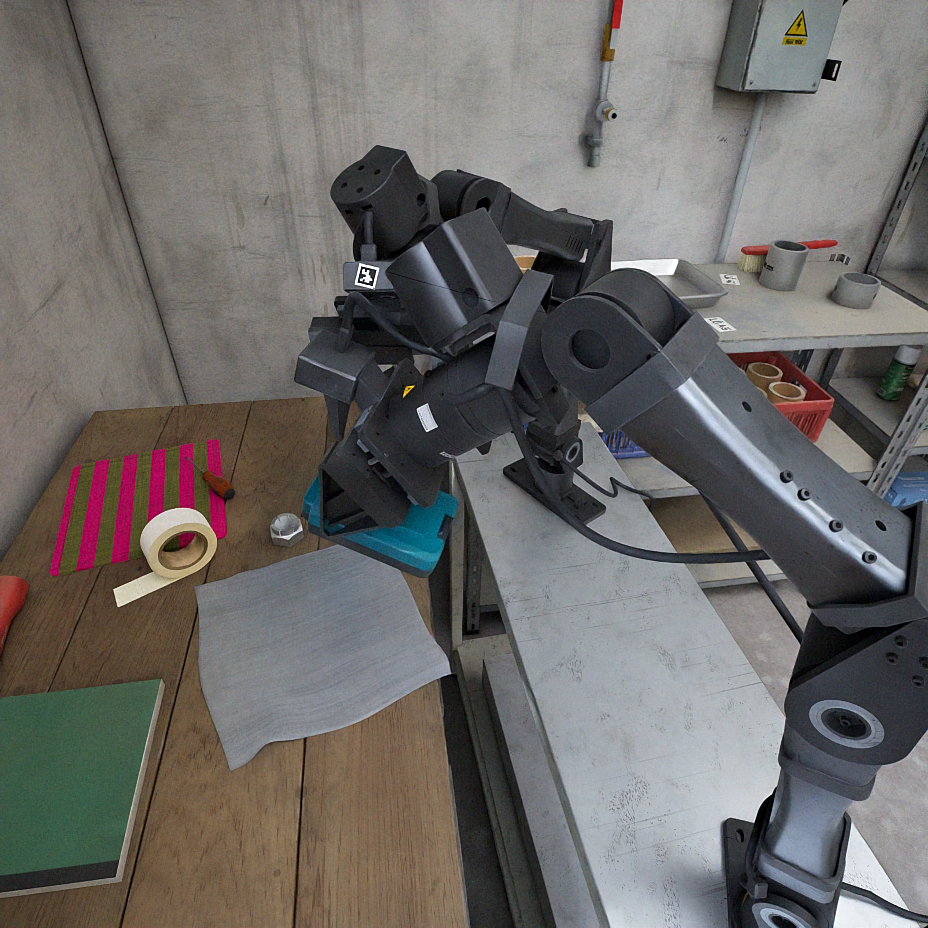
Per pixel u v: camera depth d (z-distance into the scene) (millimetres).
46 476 1016
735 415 297
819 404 1564
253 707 677
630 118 1447
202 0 1195
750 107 1465
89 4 1170
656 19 1323
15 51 983
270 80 1300
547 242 677
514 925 1108
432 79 1342
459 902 530
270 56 1273
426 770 625
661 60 1376
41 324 1031
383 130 1394
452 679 1654
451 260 342
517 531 970
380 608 792
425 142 1422
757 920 477
